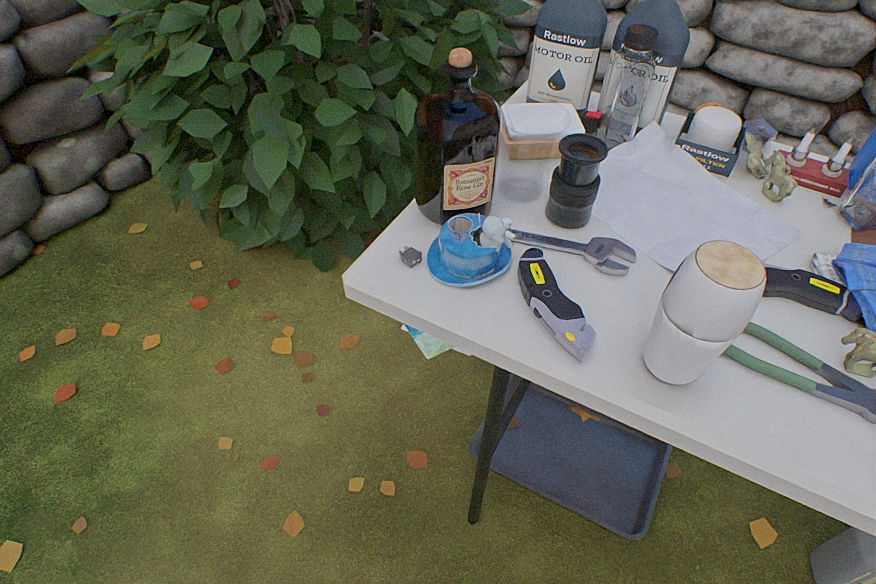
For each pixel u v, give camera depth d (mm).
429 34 1315
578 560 1136
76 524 1159
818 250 699
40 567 1105
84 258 1716
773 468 505
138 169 1921
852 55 1700
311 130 1319
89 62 1369
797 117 1891
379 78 1431
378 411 1367
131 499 1206
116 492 1216
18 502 1194
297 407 1371
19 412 1345
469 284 637
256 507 1201
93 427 1323
